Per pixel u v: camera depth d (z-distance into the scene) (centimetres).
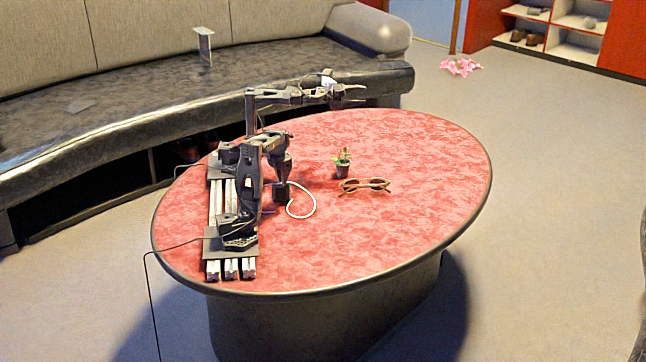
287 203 181.7
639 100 380.7
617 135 340.1
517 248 252.8
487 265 243.2
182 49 306.3
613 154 321.7
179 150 303.9
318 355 178.5
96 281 232.0
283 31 328.9
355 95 302.7
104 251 247.4
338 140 215.8
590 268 242.6
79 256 244.5
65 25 268.3
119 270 237.6
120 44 286.7
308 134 219.3
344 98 302.8
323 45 324.9
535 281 235.5
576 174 303.8
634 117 359.9
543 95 385.2
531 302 225.6
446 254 248.8
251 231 163.0
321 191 187.5
